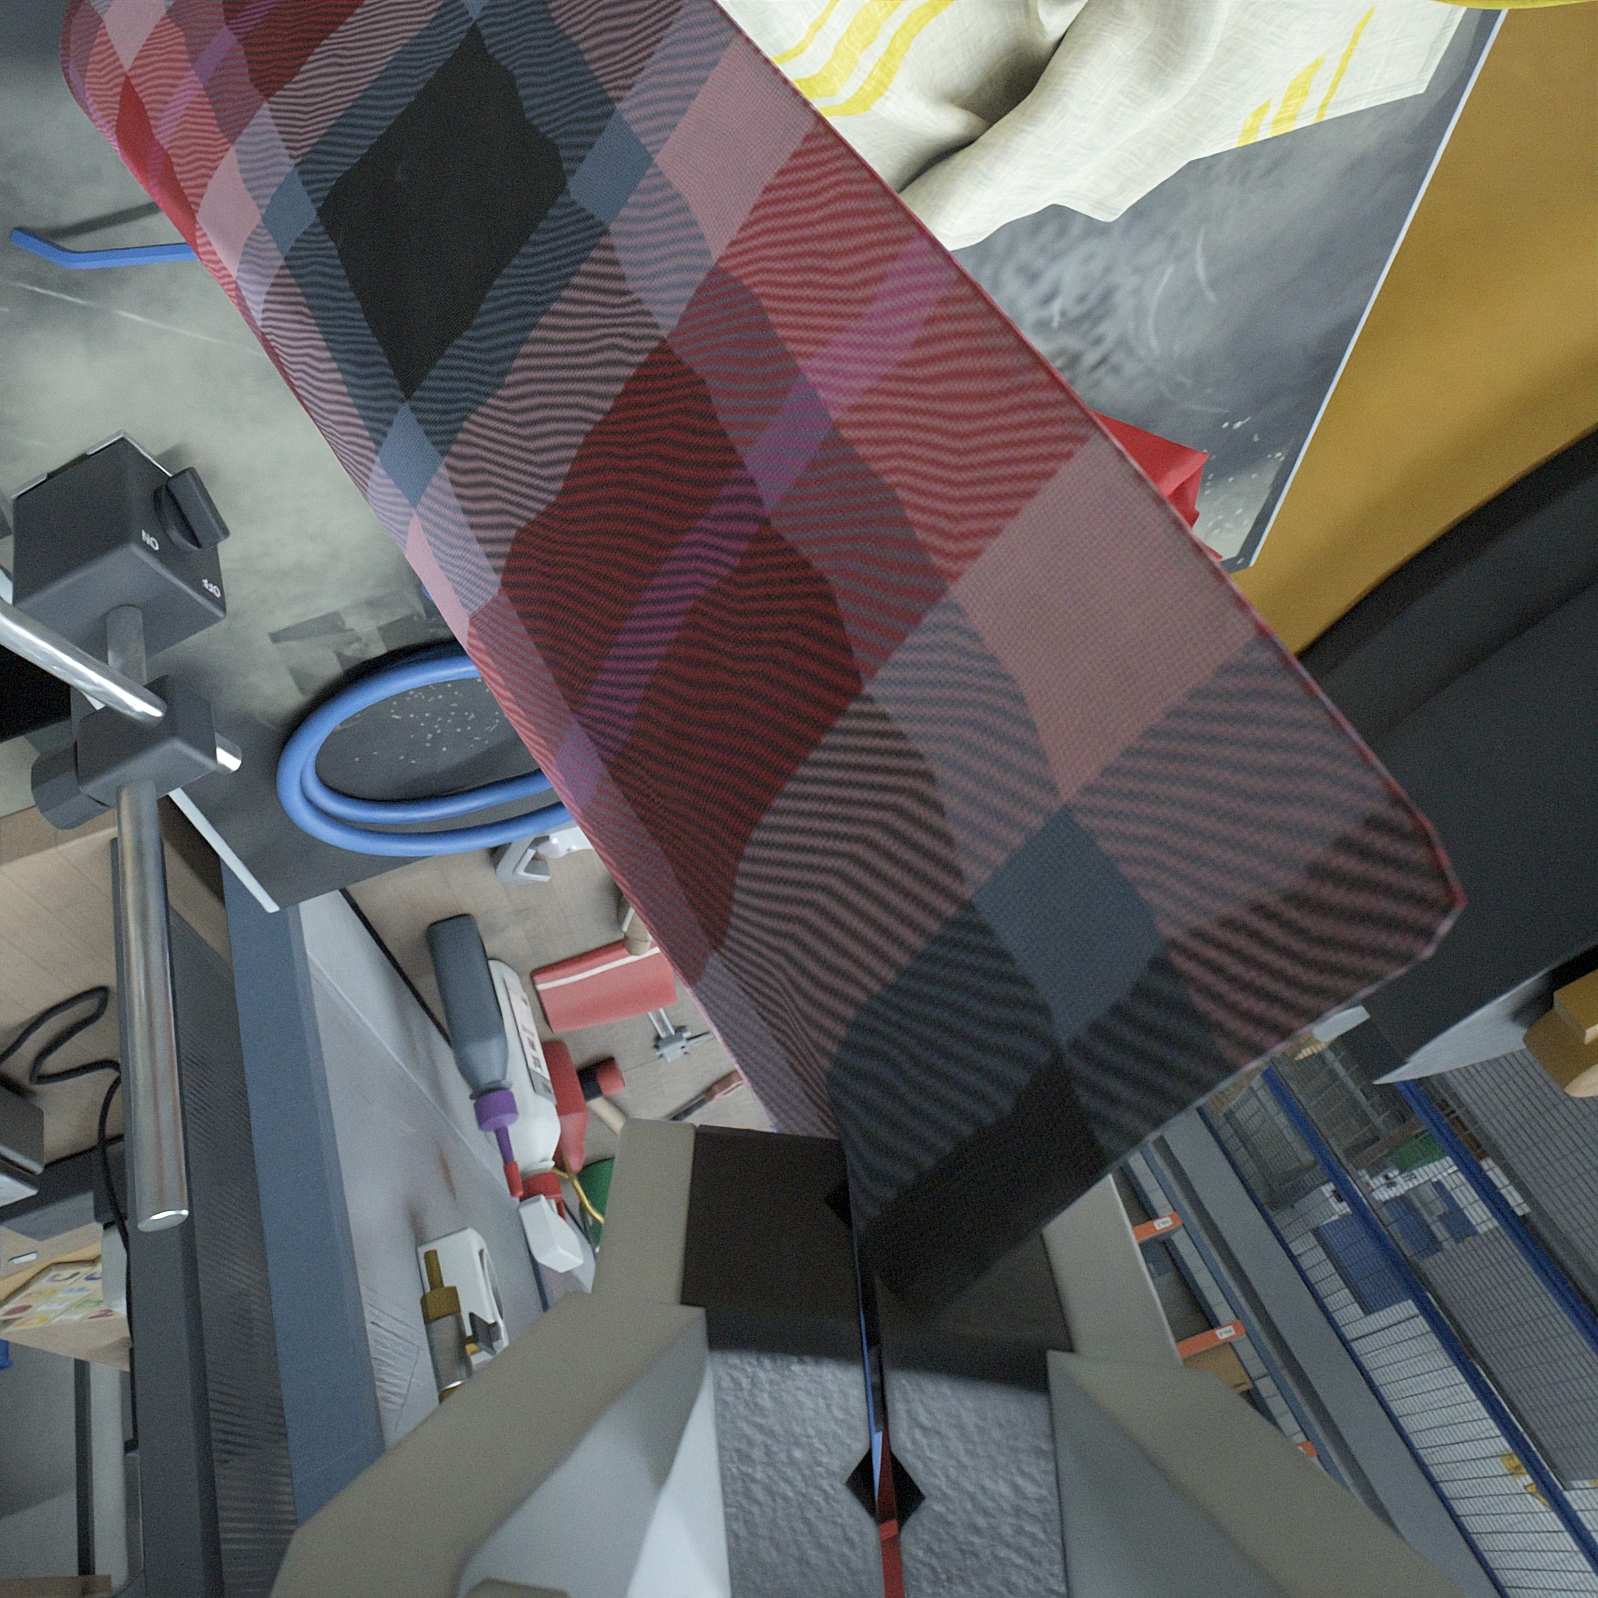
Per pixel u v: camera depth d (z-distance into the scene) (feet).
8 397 1.383
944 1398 0.209
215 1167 2.621
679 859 0.320
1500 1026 2.849
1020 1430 0.206
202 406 1.469
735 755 0.293
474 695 2.062
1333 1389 16.531
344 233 0.491
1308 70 1.570
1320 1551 0.166
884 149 1.456
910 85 1.353
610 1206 0.244
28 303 1.306
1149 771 0.205
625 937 3.927
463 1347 2.061
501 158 0.434
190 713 1.260
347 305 0.481
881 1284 0.220
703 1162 0.254
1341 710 2.891
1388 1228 15.257
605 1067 4.864
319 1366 2.044
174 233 1.295
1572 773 2.459
